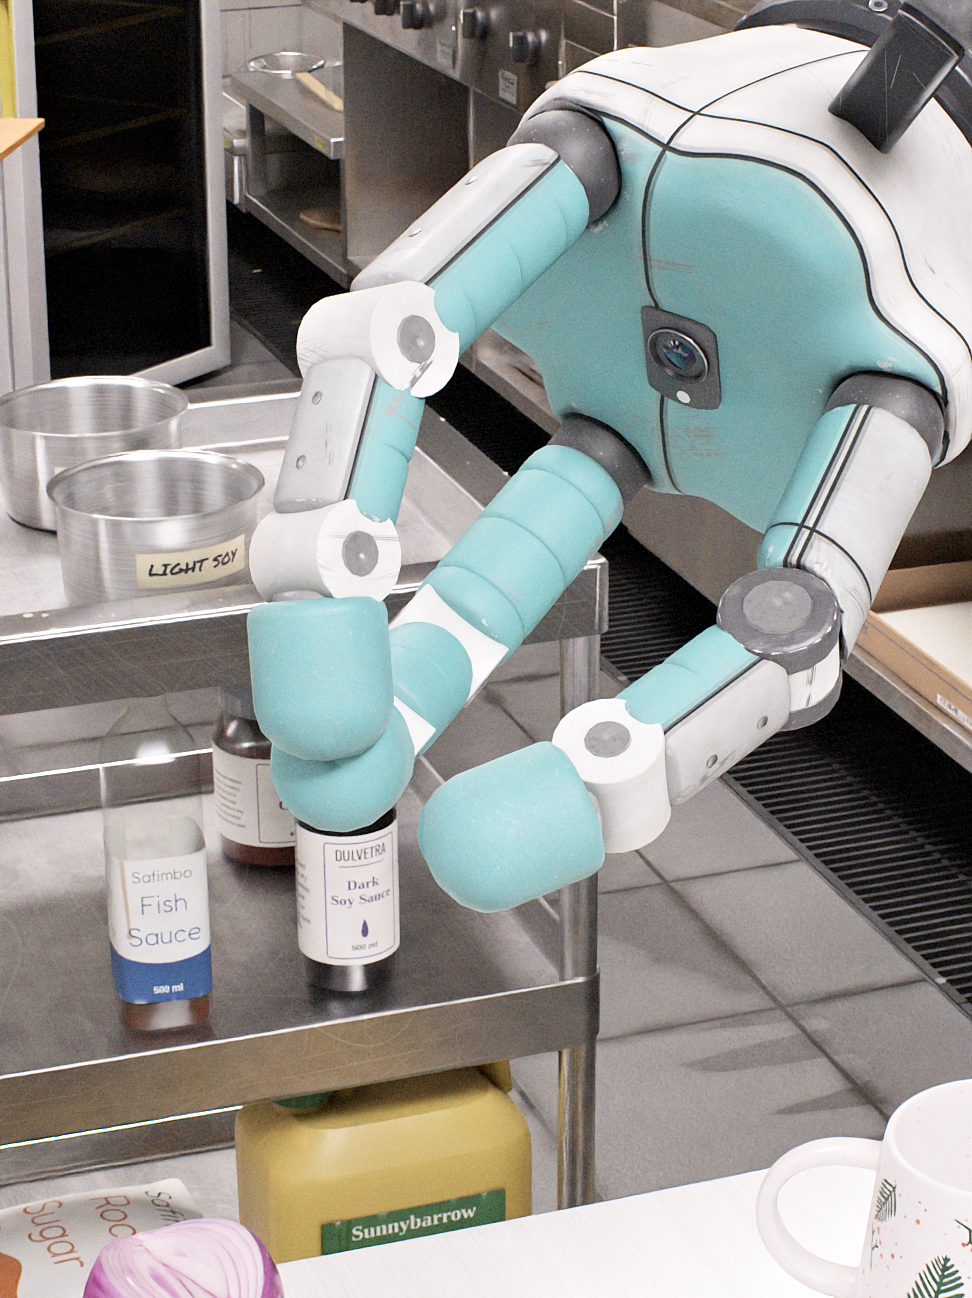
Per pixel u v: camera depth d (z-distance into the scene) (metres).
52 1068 1.821
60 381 2.066
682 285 0.479
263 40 6.187
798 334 0.472
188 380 5.008
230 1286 1.010
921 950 3.085
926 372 0.469
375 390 0.440
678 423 0.505
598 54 3.728
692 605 4.018
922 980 3.006
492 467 1.993
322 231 5.267
